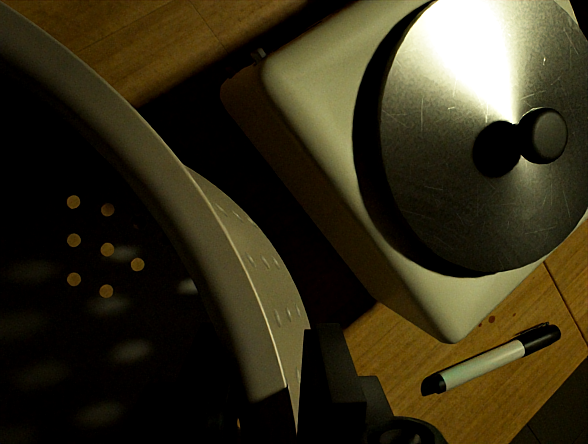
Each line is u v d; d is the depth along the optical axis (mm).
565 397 1858
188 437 69
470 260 264
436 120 236
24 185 171
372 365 401
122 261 174
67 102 83
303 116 221
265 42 319
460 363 439
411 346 417
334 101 226
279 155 270
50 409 169
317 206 288
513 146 257
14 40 81
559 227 292
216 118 312
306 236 354
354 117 232
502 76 249
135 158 83
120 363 173
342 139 231
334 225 289
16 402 168
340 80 225
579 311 517
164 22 290
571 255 496
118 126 83
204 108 308
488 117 248
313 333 105
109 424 172
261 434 85
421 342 422
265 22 317
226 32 307
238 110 270
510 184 263
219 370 84
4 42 81
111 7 277
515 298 468
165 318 175
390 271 265
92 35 275
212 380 77
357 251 290
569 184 288
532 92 260
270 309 128
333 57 222
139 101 290
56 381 170
